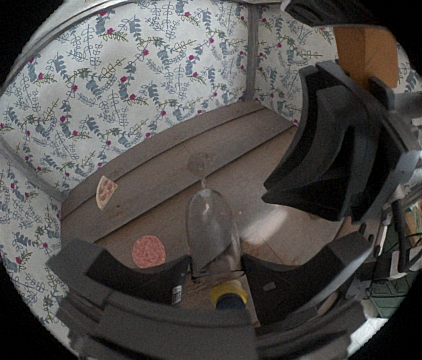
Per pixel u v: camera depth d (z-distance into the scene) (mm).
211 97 641
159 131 615
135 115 482
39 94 128
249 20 345
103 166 520
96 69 247
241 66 574
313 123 64
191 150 522
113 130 458
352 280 156
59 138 290
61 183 388
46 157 272
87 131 375
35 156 220
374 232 233
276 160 467
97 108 350
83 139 380
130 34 226
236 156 489
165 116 577
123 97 394
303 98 65
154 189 430
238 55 511
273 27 322
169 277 67
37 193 245
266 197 119
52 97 181
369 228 250
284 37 329
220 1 235
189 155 507
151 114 526
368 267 134
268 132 564
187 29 312
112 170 498
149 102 480
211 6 250
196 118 660
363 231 241
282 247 296
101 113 374
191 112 645
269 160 469
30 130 158
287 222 335
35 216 195
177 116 616
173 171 468
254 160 473
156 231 346
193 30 325
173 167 479
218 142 539
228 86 640
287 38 323
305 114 65
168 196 412
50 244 219
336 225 298
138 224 359
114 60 268
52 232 262
